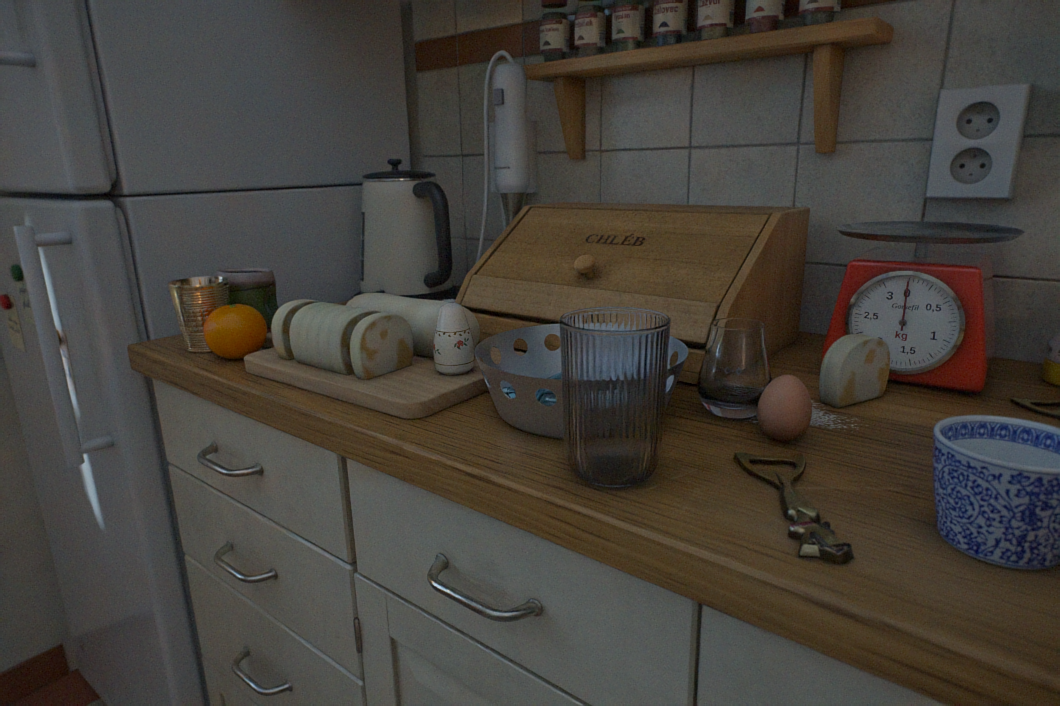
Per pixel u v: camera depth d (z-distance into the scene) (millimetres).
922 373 689
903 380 702
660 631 485
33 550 1485
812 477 511
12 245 1111
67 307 1009
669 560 435
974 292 646
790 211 797
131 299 971
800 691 424
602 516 465
